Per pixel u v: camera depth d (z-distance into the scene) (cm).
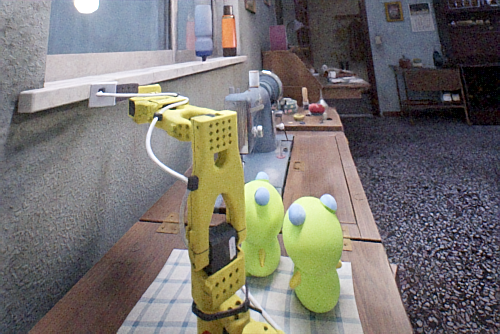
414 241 141.2
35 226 39.0
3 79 36.8
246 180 63.6
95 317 33.0
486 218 155.7
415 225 153.2
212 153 28.5
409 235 145.7
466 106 318.5
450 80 324.9
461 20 373.5
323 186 60.2
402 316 31.0
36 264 38.6
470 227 149.1
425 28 383.0
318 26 592.9
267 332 23.4
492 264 124.3
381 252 40.6
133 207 59.0
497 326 97.9
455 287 114.0
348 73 261.7
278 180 62.8
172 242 45.3
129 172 58.8
